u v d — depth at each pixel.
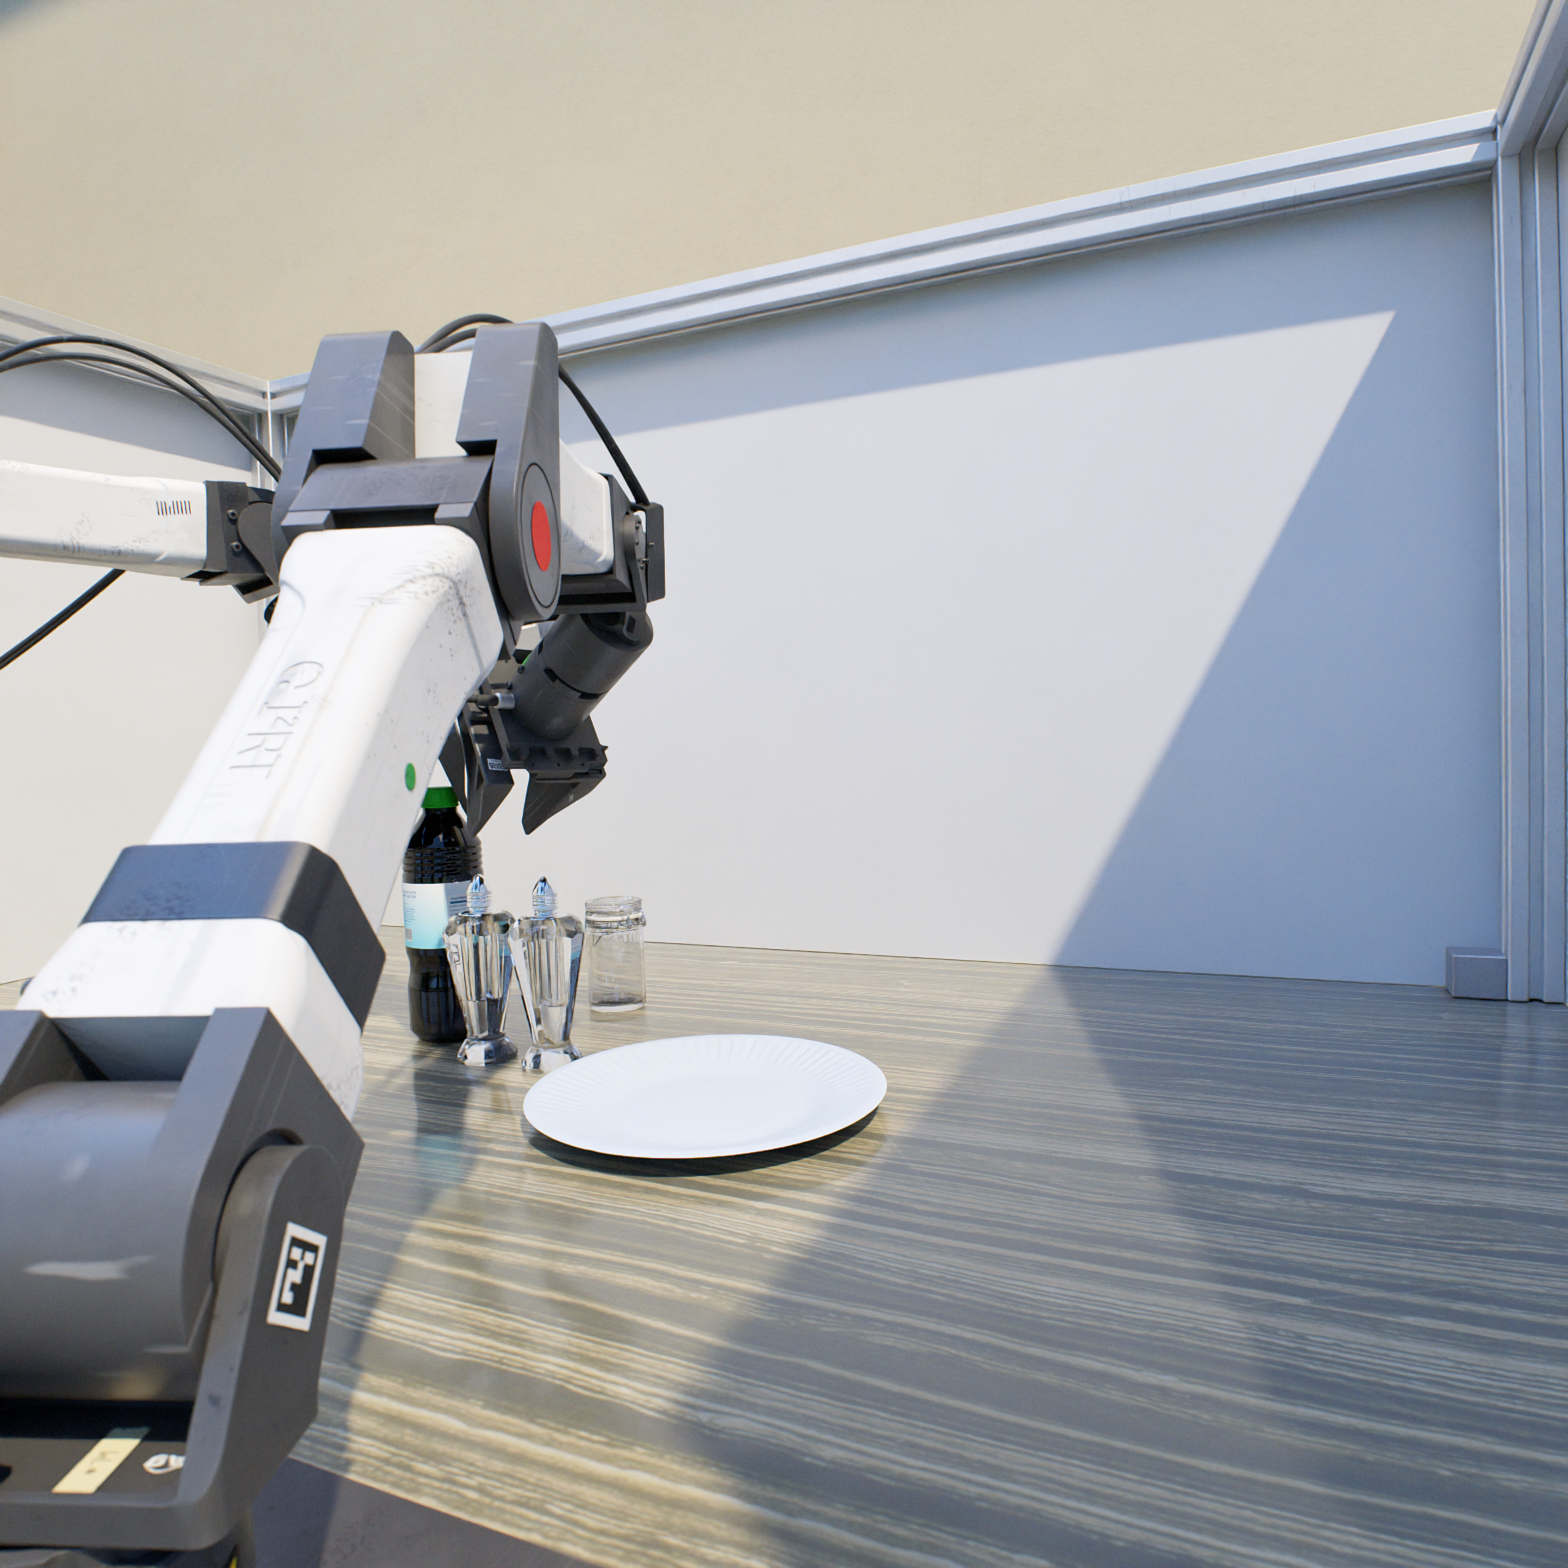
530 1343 0.428
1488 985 0.873
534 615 0.404
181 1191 0.198
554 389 0.437
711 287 1.122
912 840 1.108
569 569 0.599
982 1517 0.324
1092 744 1.029
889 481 1.097
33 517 0.637
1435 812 0.915
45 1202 0.198
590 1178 0.587
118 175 1.603
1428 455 0.902
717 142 1.217
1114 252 0.996
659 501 1.207
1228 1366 0.396
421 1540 0.287
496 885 1.329
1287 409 0.944
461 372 0.447
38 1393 0.204
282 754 0.288
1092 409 1.012
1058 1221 0.518
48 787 1.168
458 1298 0.464
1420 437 0.904
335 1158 0.254
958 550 1.072
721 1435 0.368
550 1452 0.361
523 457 0.389
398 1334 0.436
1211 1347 0.408
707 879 1.208
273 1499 0.303
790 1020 0.892
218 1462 0.188
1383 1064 0.726
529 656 0.732
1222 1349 0.406
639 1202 0.555
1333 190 0.886
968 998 0.943
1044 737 1.047
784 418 1.140
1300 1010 0.865
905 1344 0.419
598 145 1.277
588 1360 0.415
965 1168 0.584
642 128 1.253
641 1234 0.519
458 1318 0.448
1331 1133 0.611
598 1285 0.472
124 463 1.251
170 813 0.277
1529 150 0.834
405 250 1.397
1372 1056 0.743
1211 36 1.012
